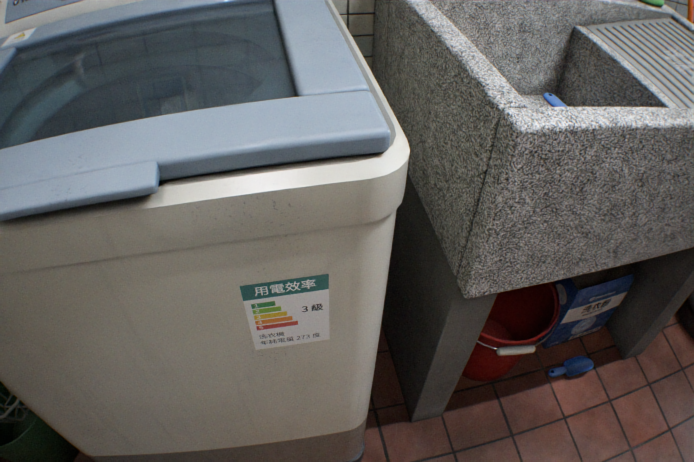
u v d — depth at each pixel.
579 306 1.102
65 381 0.526
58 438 0.888
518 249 0.603
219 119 0.379
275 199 0.381
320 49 0.468
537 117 0.469
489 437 1.069
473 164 0.572
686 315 1.250
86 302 0.428
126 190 0.328
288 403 0.664
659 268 1.029
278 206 0.387
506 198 0.527
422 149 0.750
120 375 0.534
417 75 0.715
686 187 0.593
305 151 0.368
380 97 0.455
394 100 0.857
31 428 0.777
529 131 0.461
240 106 0.392
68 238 0.361
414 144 0.785
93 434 0.653
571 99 0.946
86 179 0.332
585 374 1.176
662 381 1.140
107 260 0.395
